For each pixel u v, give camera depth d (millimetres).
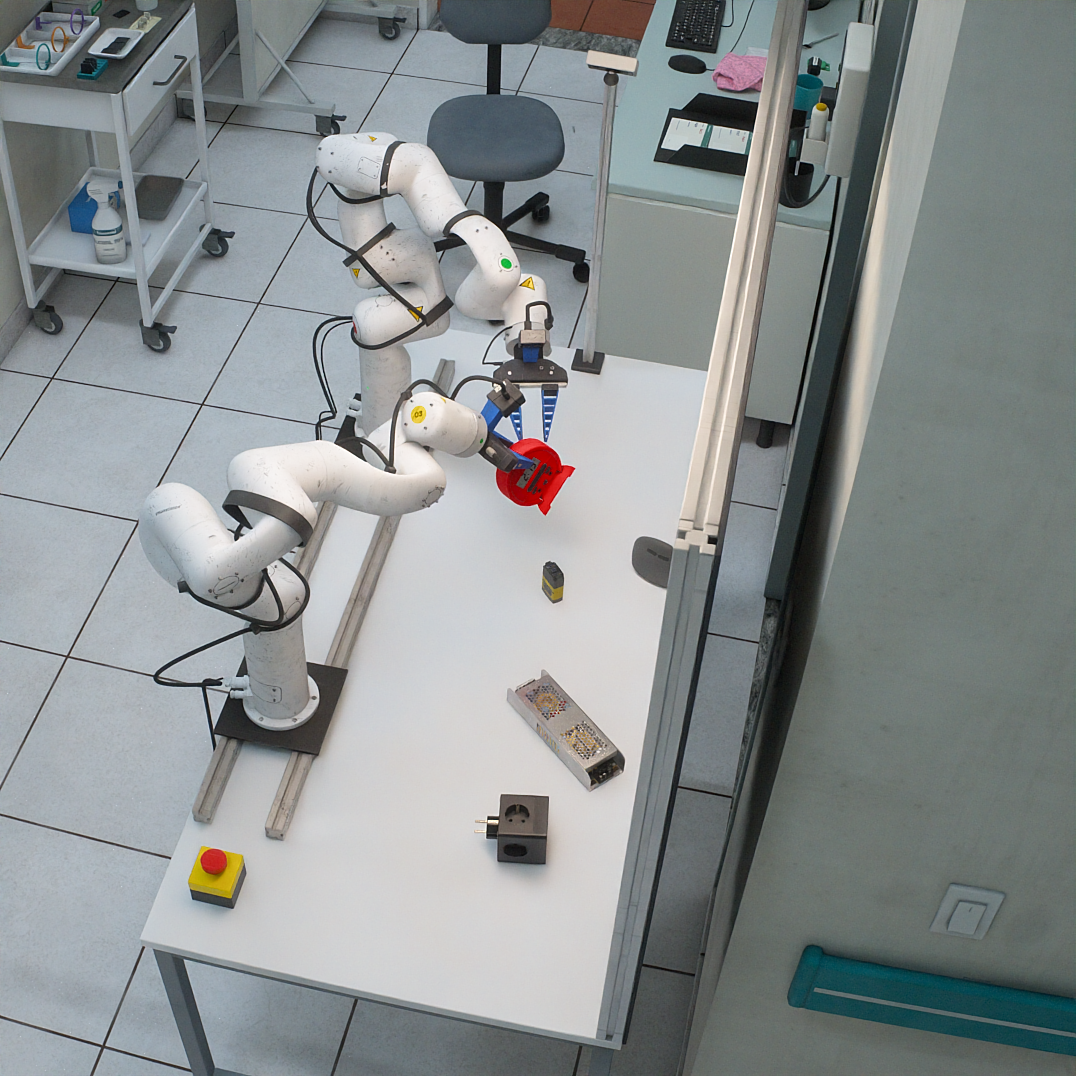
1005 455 1475
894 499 1546
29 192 4296
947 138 1252
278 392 4288
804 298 3812
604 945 2376
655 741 1728
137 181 4532
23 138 4187
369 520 2956
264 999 3078
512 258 2639
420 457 2307
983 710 1738
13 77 3783
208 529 2103
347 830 2497
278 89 5358
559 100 5366
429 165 2694
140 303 4247
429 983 2320
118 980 3085
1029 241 1303
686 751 3538
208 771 2523
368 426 3017
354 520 2954
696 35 4193
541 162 4275
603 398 3212
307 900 2406
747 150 3834
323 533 2912
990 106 1222
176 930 2357
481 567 2888
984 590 1606
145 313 4269
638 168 3764
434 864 2462
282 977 2330
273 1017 3052
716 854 3356
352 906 2403
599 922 2403
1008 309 1357
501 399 2413
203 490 4025
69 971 3091
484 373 3249
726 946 2262
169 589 3795
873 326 1651
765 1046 2401
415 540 2926
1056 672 1669
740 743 3558
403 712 2660
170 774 3433
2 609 3728
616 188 3724
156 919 2368
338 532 2932
